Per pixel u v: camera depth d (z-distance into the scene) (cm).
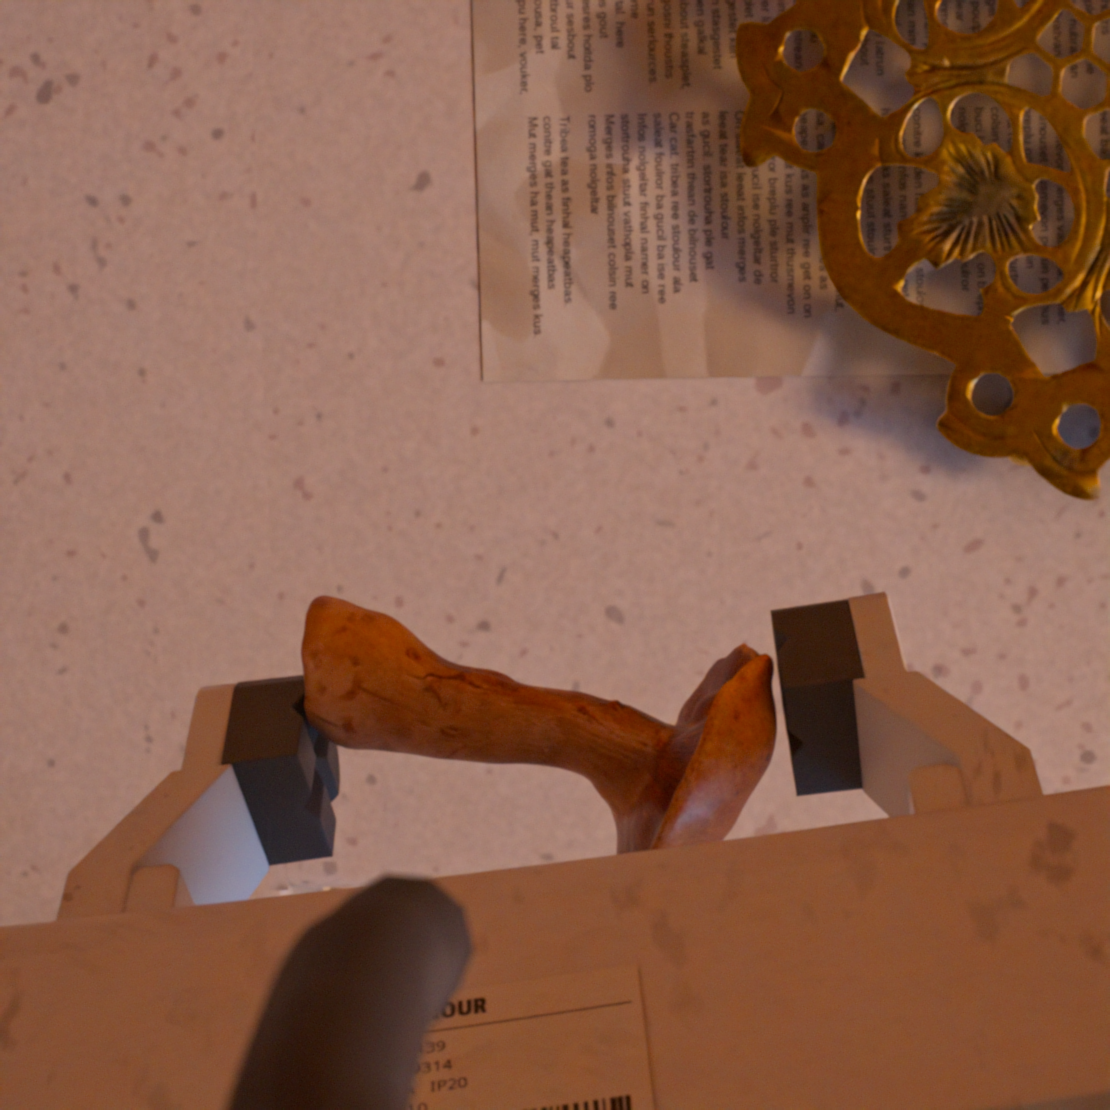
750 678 22.4
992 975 17.2
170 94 41.4
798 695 22.3
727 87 40.2
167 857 21.9
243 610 42.8
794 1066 16.8
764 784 42.2
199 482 42.5
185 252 41.9
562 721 23.1
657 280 40.9
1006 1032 16.7
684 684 42.1
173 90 41.4
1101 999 16.8
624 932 18.4
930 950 17.6
